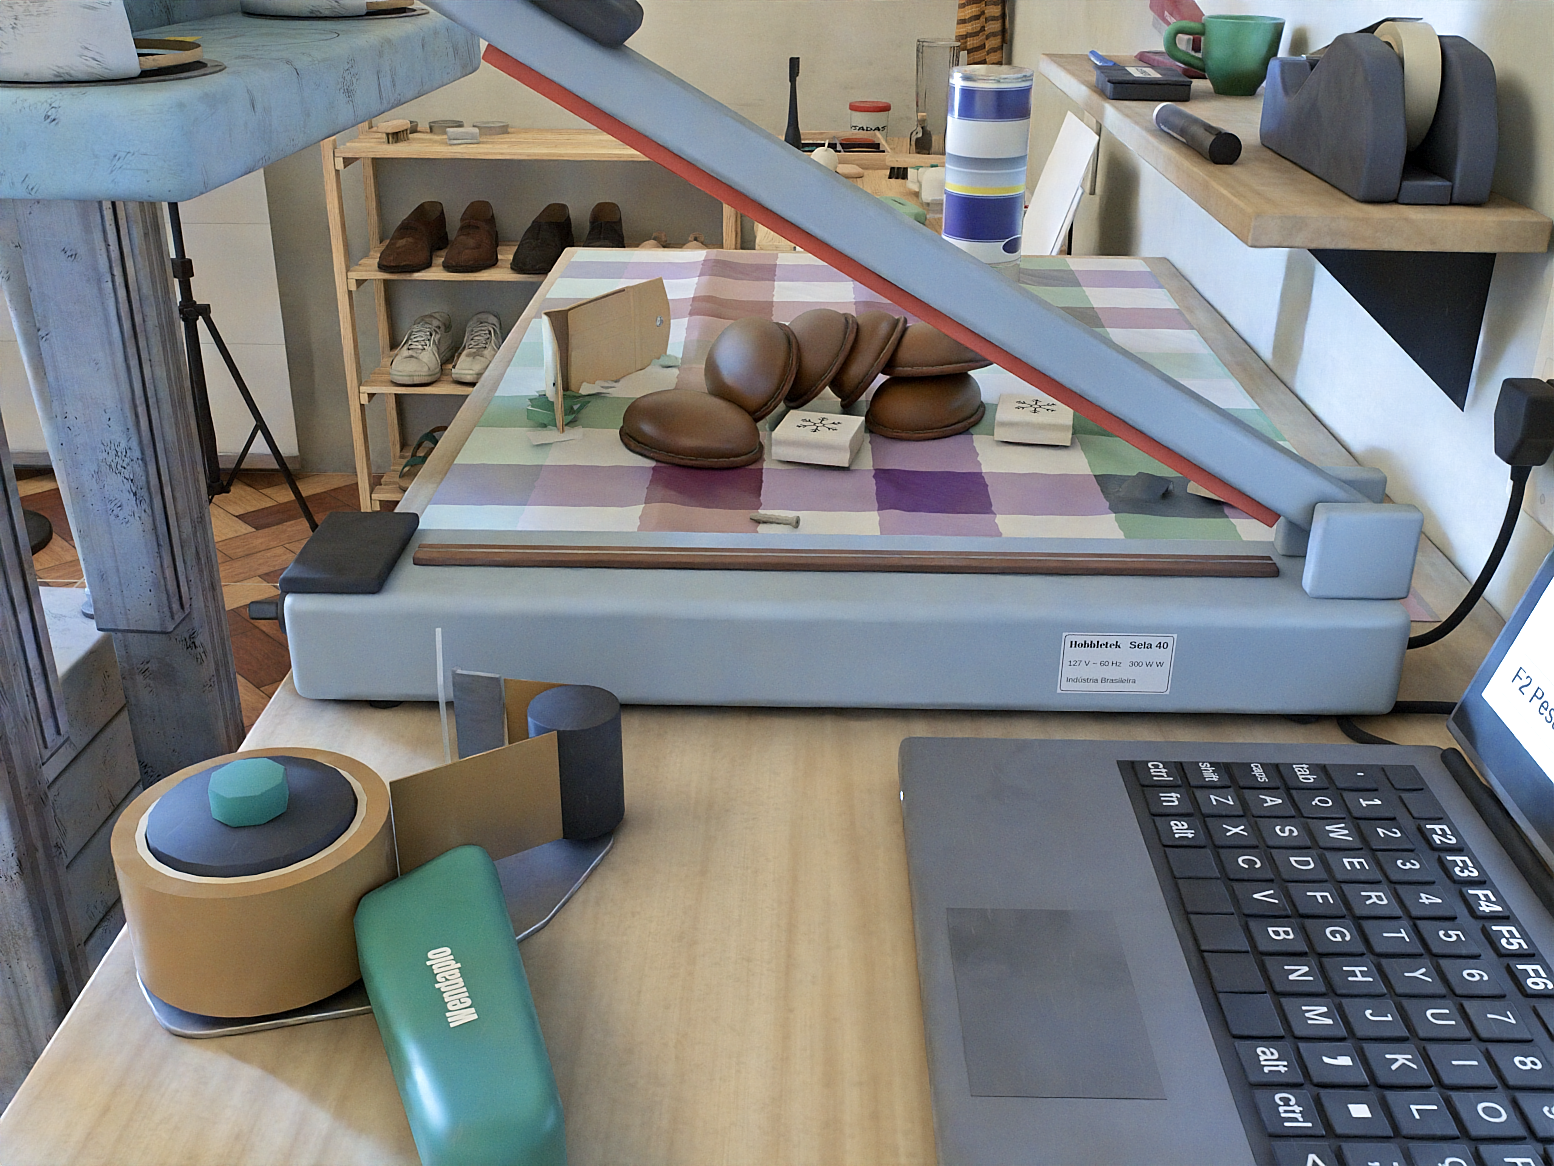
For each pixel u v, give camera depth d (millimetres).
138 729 1302
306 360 3286
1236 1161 423
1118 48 1809
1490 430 818
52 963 1045
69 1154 446
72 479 1158
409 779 539
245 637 2659
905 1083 478
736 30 2983
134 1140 452
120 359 1114
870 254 620
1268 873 543
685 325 1268
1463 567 849
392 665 673
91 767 1301
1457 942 508
